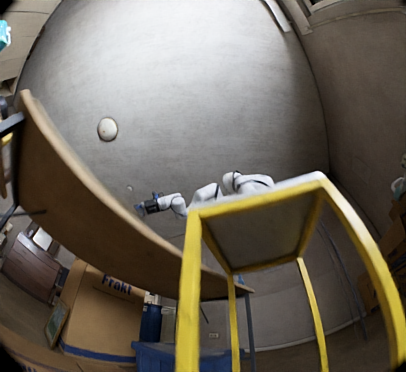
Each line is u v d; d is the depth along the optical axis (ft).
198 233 0.938
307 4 1.864
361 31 1.046
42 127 0.581
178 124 6.362
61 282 4.715
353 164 4.959
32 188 0.911
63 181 0.858
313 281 4.556
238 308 5.405
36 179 0.838
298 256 1.615
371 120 2.792
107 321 1.915
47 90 4.174
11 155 0.548
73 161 0.814
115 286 2.730
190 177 8.115
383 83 1.537
